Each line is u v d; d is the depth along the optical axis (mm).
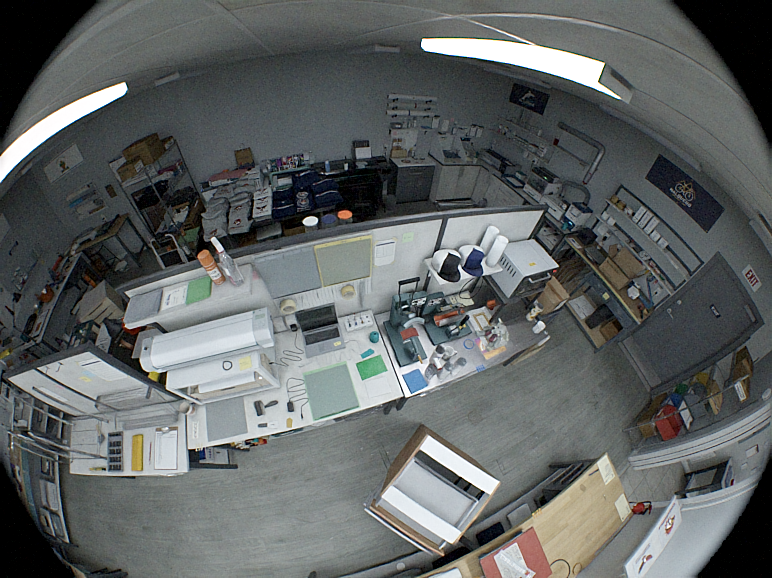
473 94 3501
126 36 143
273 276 1284
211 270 1003
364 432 2170
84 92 291
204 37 431
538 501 1537
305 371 1615
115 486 1338
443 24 532
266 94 2632
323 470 1921
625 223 2453
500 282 1851
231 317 1232
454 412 2327
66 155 1537
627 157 2095
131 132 2057
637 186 2113
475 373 2414
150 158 1935
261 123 2943
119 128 1897
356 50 1933
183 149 2694
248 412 1399
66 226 2257
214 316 1399
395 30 770
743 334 995
